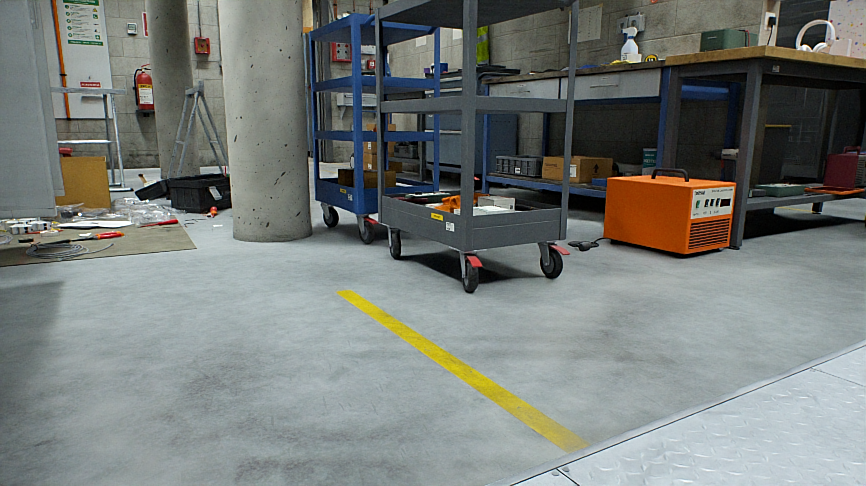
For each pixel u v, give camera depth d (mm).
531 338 1350
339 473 821
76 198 3074
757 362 1219
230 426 946
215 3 6463
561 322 1462
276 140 2357
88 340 1315
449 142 4511
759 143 2992
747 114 2241
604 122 3738
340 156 7573
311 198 3883
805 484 795
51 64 5788
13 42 1669
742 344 1320
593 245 2383
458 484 798
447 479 809
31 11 2150
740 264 2095
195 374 1142
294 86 2374
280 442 900
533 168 3620
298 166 2448
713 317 1507
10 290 1703
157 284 1780
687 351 1277
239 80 2295
